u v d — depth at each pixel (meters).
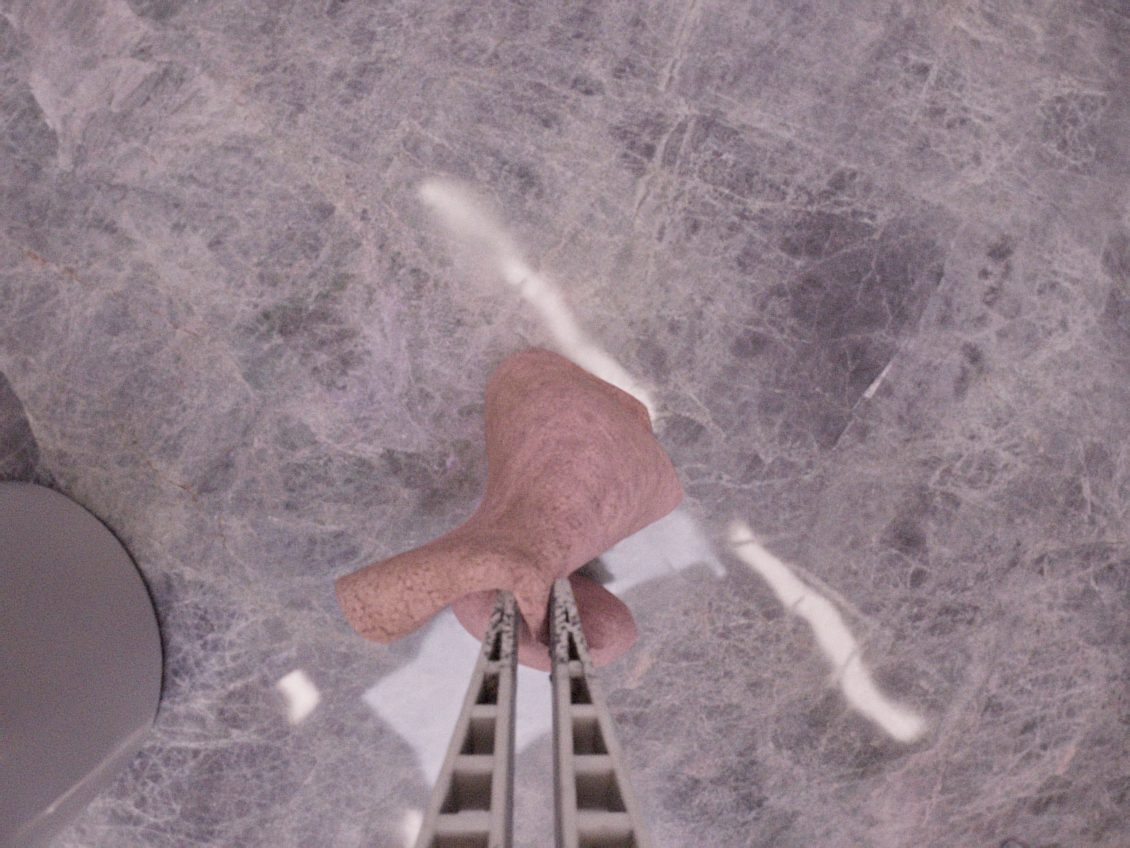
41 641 0.258
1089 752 0.385
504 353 0.379
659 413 0.381
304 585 0.372
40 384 0.370
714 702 0.378
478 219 0.380
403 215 0.379
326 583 0.373
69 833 0.363
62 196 0.372
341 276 0.377
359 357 0.376
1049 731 0.384
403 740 0.372
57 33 0.374
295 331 0.375
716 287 0.383
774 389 0.383
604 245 0.382
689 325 0.382
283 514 0.373
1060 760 0.384
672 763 0.377
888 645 0.382
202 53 0.377
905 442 0.385
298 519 0.373
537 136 0.382
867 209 0.388
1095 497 0.389
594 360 0.380
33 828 0.234
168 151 0.375
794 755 0.379
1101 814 0.384
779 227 0.385
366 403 0.376
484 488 0.377
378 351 0.377
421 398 0.377
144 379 0.372
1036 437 0.388
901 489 0.384
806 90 0.388
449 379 0.378
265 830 0.368
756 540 0.381
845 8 0.390
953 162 0.390
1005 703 0.384
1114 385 0.391
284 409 0.374
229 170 0.376
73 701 0.268
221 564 0.371
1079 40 0.396
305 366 0.375
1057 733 0.384
